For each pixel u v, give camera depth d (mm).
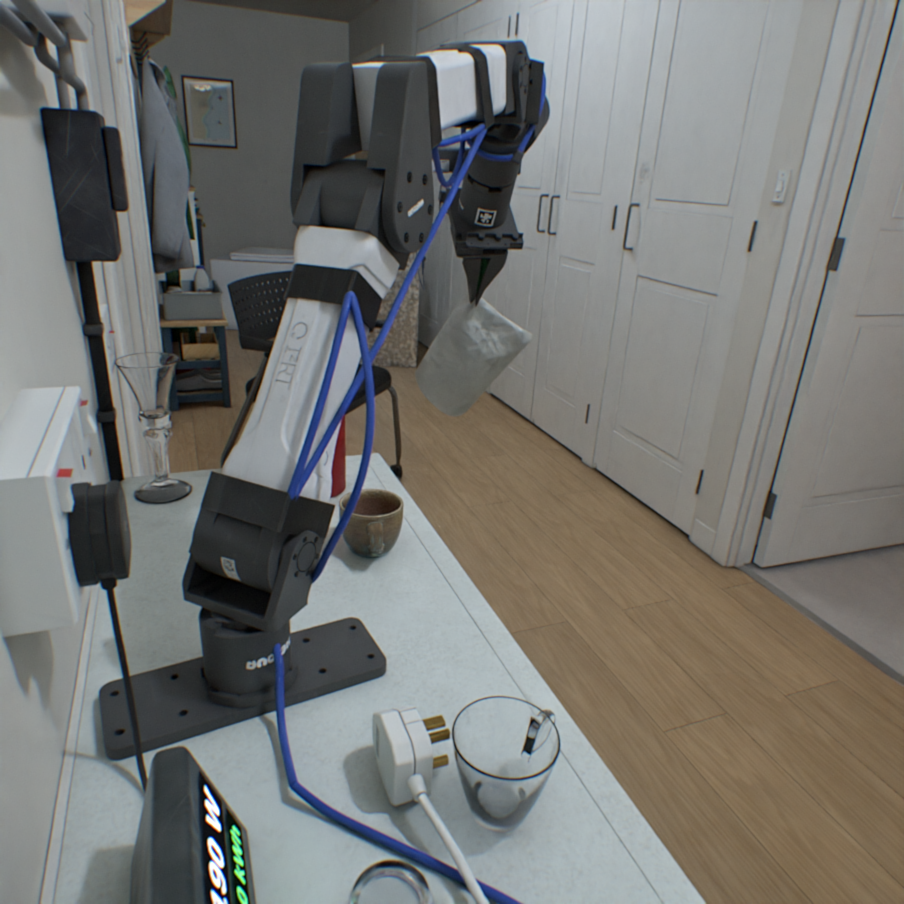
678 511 2514
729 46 2085
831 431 2156
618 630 1944
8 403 399
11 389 409
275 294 2468
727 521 2261
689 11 2225
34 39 489
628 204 2608
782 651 1896
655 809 1394
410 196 487
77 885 365
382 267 496
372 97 499
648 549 2384
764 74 1974
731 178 2128
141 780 419
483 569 2205
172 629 567
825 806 1423
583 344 3010
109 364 883
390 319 511
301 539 460
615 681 1745
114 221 672
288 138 6184
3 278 418
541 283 3293
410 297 4246
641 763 1502
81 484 372
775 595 2156
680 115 2309
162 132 2954
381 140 467
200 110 5840
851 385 2106
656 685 1739
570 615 1998
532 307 3400
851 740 1600
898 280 2002
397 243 490
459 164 688
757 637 1949
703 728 1610
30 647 392
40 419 386
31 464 330
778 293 1981
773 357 2021
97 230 657
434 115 529
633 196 2581
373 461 915
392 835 403
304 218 491
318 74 481
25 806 351
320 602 614
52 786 410
